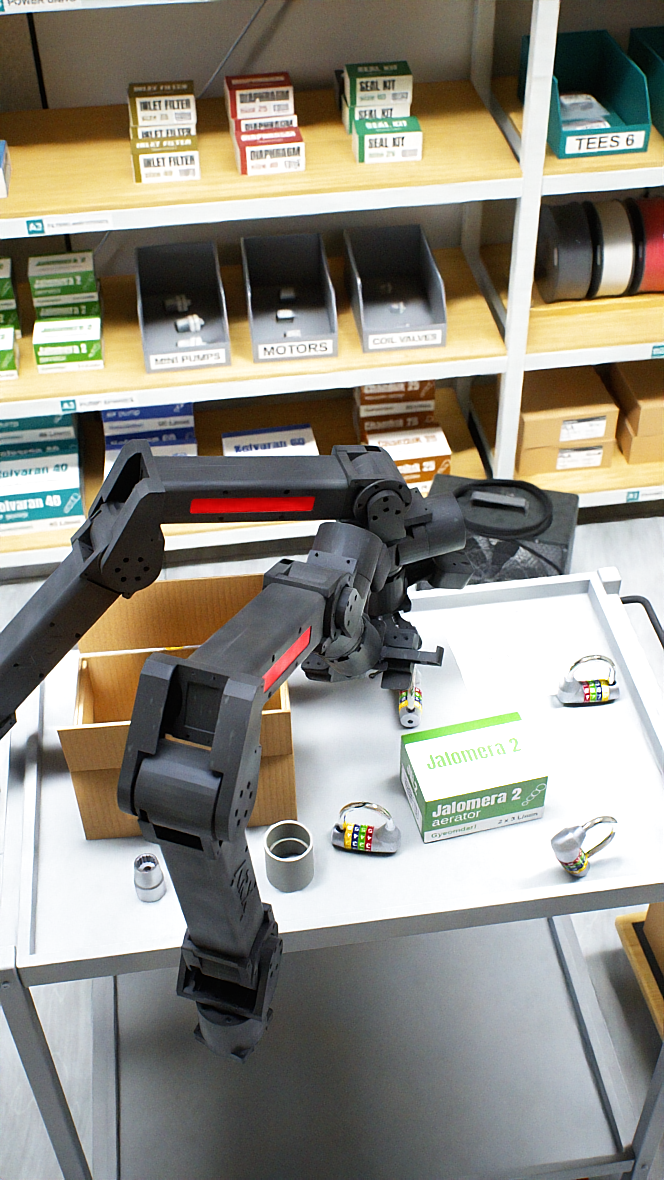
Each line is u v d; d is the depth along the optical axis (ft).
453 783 4.225
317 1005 6.181
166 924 4.112
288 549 9.659
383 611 4.497
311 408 10.219
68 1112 4.650
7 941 4.053
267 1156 5.650
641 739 4.649
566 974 6.260
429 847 4.316
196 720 2.986
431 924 4.080
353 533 3.837
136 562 3.928
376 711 4.770
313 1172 5.595
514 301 8.241
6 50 8.242
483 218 9.506
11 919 4.112
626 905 4.168
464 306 8.933
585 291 8.682
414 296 9.019
